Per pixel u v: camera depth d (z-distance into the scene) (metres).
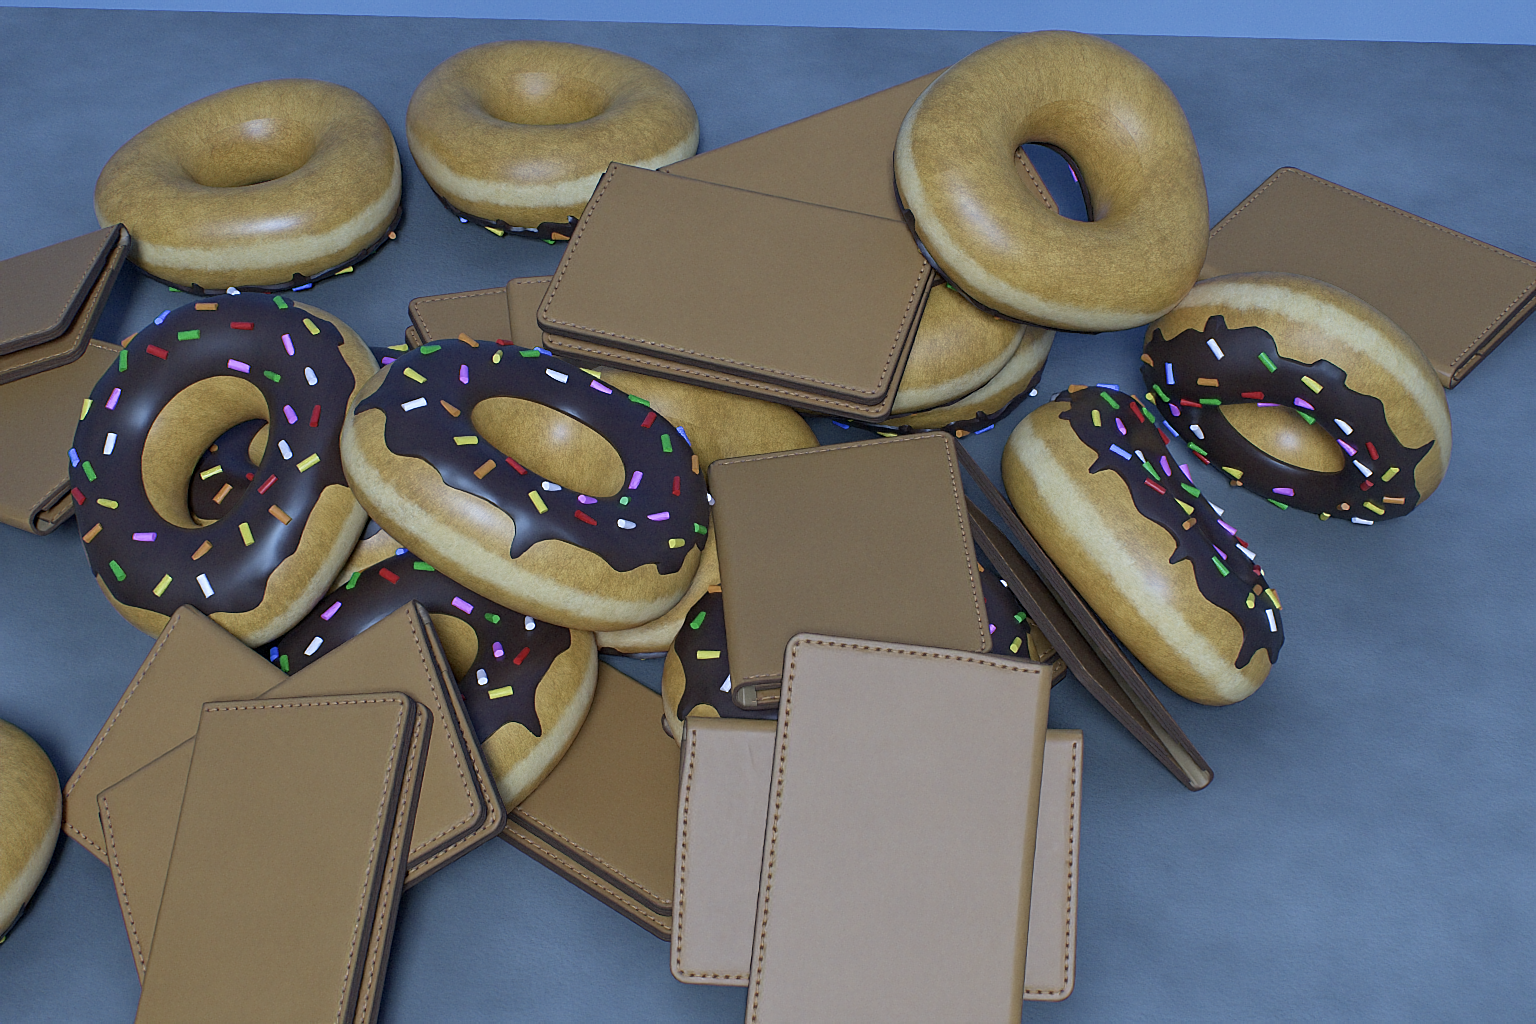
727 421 1.018
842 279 1.014
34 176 1.219
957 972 0.887
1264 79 1.287
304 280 1.150
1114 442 0.971
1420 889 0.948
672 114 1.184
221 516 0.999
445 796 0.875
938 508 0.960
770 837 0.889
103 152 1.232
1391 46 1.308
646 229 1.027
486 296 1.128
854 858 0.889
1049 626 0.947
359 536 0.970
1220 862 0.955
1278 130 1.259
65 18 1.306
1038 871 0.904
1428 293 1.159
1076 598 0.946
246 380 0.977
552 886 0.943
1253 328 1.003
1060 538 0.964
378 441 0.923
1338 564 1.060
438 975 0.915
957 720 0.894
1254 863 0.955
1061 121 1.028
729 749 0.907
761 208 1.032
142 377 0.981
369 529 0.989
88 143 1.237
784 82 1.279
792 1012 0.884
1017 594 0.959
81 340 1.063
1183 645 0.958
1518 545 1.069
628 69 1.205
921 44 1.303
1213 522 1.020
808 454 0.988
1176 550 0.955
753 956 0.885
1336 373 0.996
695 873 0.905
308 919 0.863
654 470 0.954
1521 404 1.128
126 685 1.005
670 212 1.031
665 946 0.925
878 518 0.959
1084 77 1.026
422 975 0.915
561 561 0.920
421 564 0.967
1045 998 0.902
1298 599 1.046
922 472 0.974
